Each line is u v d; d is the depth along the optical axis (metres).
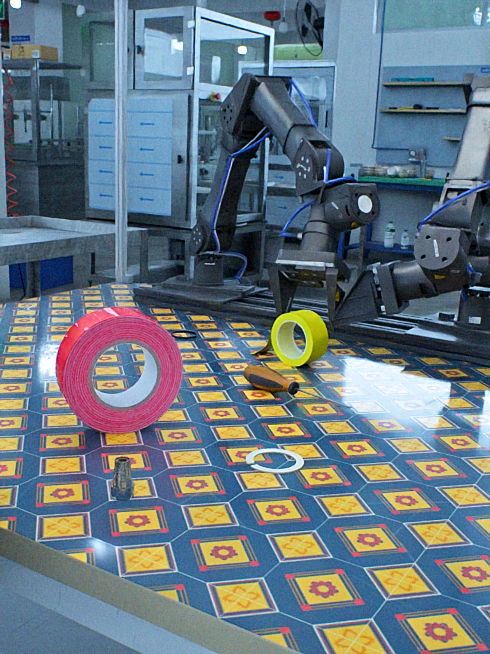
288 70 7.898
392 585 0.605
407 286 1.095
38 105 7.852
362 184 1.142
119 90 1.713
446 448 0.887
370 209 1.144
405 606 0.578
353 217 1.130
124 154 1.749
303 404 1.017
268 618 0.557
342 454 0.857
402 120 7.153
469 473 0.821
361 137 7.442
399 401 1.044
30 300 1.580
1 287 4.998
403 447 0.884
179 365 0.900
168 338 0.886
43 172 8.066
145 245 2.244
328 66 7.664
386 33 7.124
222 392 1.052
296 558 0.639
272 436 0.902
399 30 7.134
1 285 4.995
